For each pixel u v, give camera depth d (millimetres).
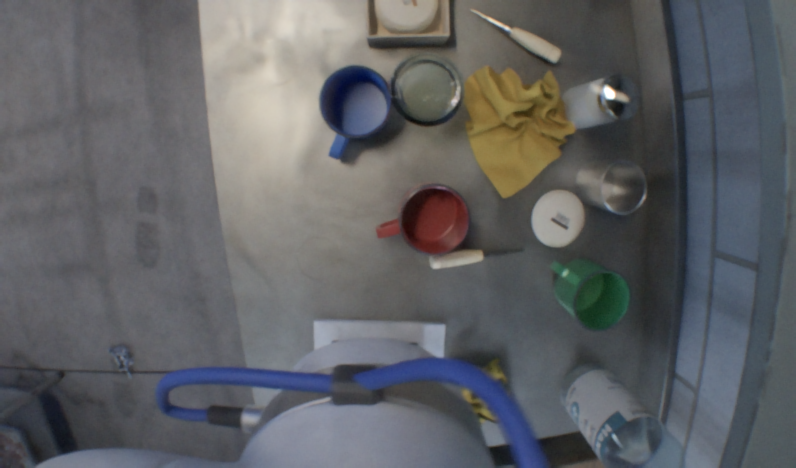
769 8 140
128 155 1461
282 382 105
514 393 647
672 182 518
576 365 638
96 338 1595
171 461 82
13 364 1638
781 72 144
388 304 624
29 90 1414
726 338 442
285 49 563
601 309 588
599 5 542
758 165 369
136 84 1414
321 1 550
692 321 517
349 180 594
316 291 622
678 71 481
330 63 566
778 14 138
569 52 556
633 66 556
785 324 165
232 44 562
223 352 1588
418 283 618
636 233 600
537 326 627
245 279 621
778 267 163
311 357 168
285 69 568
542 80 565
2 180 1482
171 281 1542
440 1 545
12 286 1566
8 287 1567
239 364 1596
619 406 505
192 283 1542
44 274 1551
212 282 1540
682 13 447
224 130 584
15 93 1416
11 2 1342
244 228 608
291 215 603
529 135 569
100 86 1415
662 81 503
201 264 1528
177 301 1556
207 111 579
